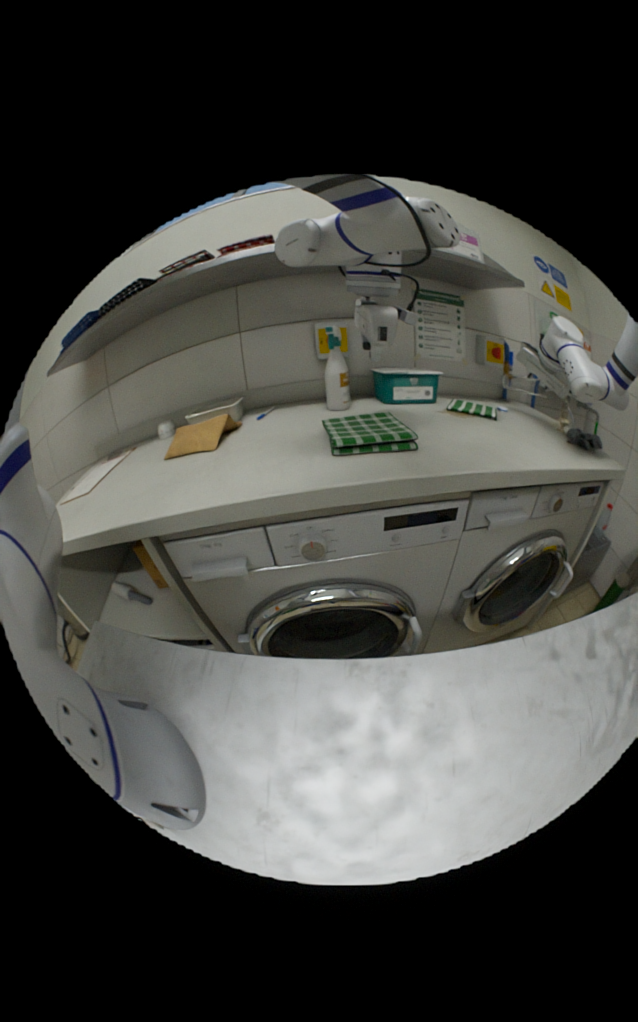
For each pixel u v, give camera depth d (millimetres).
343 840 103
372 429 500
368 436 460
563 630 253
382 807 136
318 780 164
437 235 127
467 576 686
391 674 254
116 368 598
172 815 70
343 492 395
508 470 414
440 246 152
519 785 118
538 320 683
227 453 529
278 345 743
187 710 211
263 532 467
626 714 103
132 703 169
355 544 515
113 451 789
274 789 152
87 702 87
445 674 246
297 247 197
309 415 696
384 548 533
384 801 142
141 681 227
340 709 226
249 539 469
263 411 798
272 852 79
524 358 566
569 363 362
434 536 536
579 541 736
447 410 704
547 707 183
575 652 223
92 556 712
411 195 260
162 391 735
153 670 244
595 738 113
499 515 547
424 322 739
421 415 659
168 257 348
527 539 659
